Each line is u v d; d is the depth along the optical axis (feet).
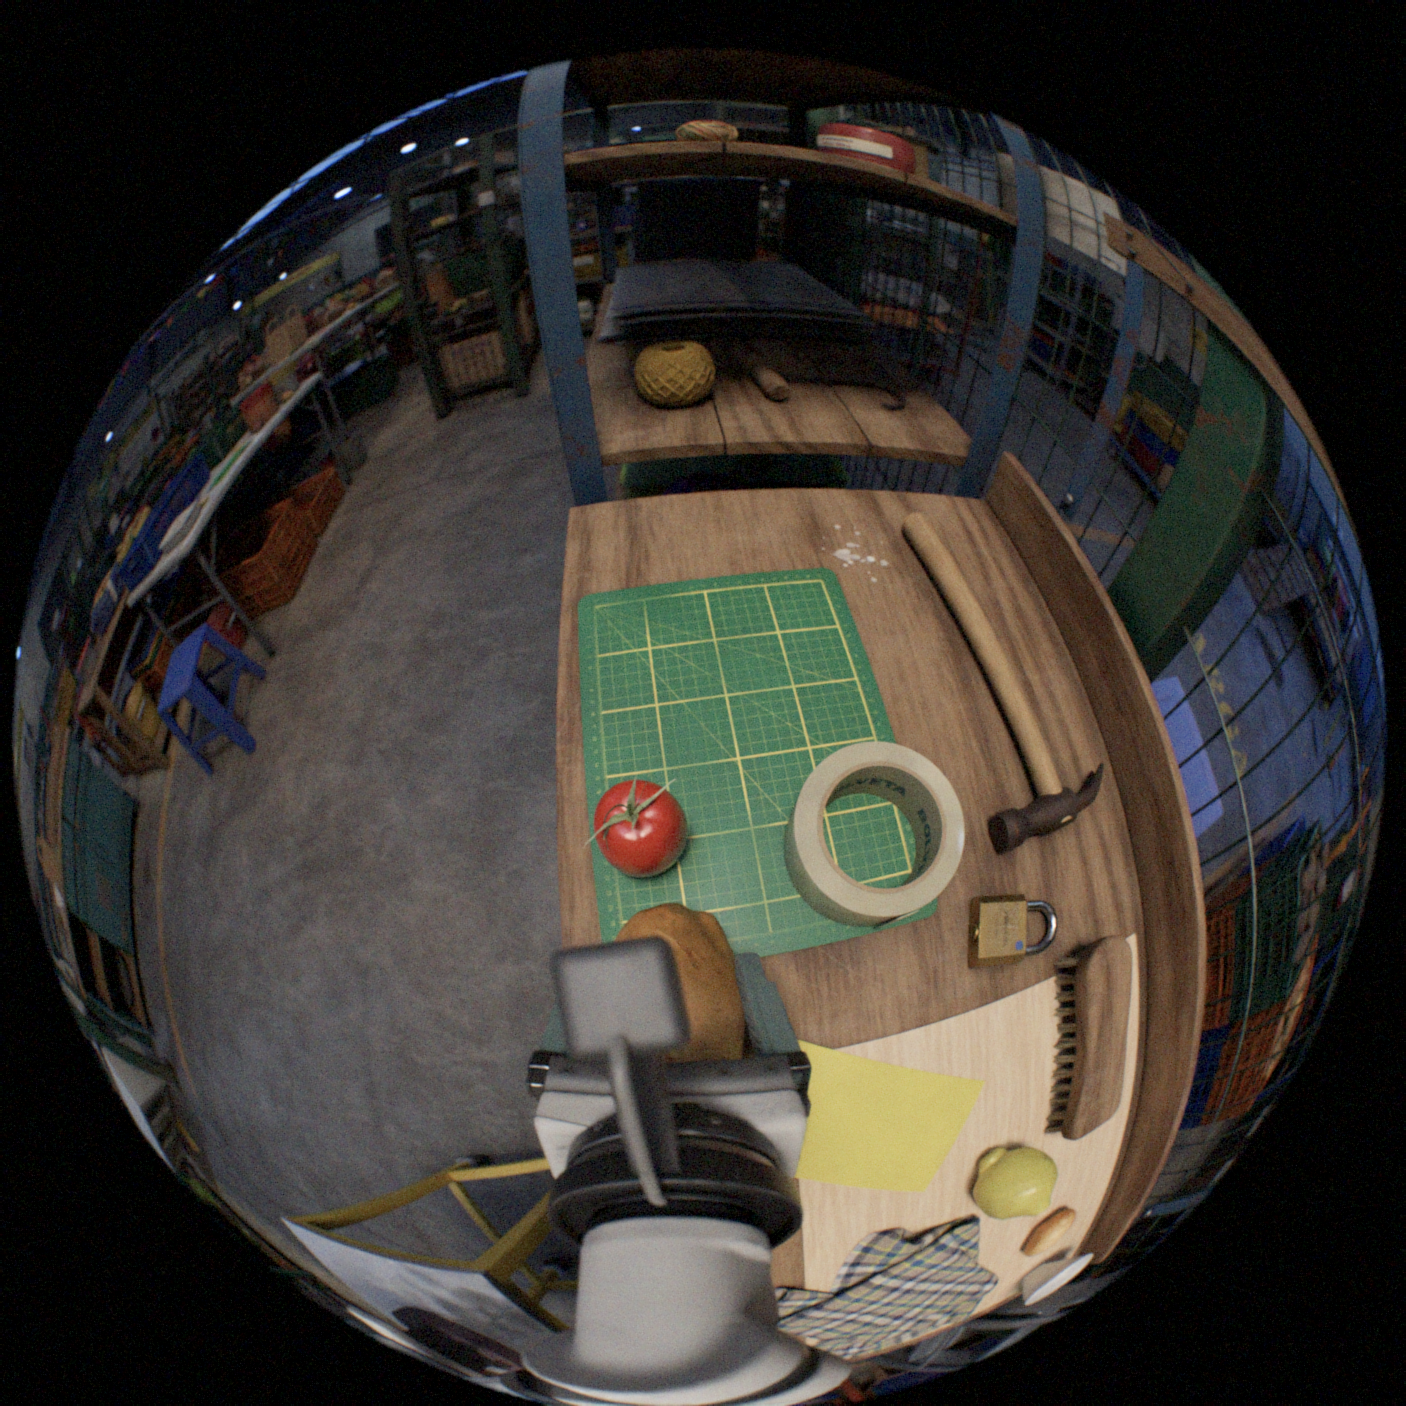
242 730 4.169
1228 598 5.545
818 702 1.304
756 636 1.392
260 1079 2.641
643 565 1.524
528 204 0.656
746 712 1.295
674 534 1.581
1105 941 0.846
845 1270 0.618
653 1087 0.308
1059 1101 0.760
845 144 0.542
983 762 1.234
